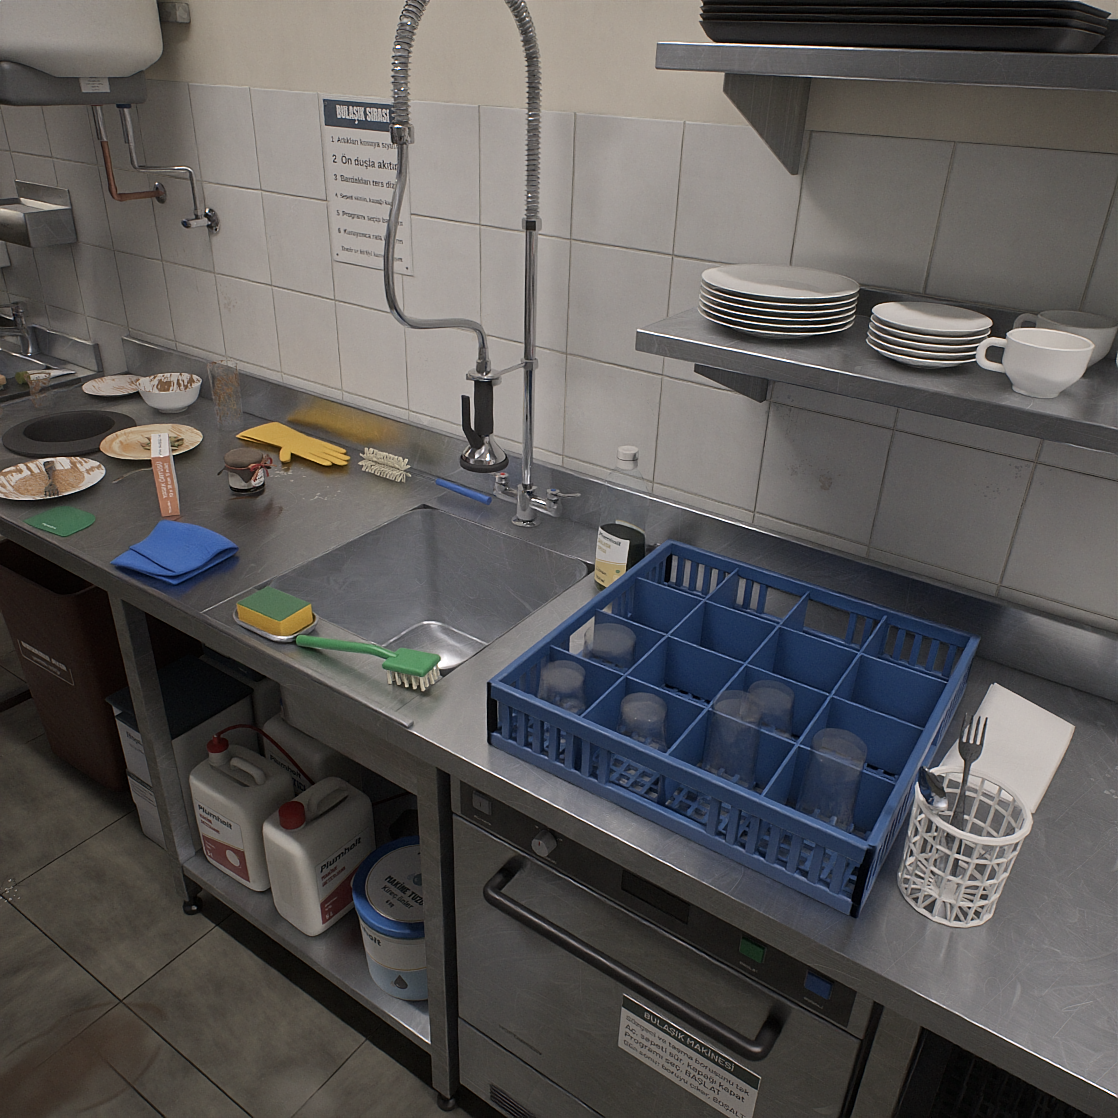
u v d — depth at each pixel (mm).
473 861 1345
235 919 2037
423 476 1922
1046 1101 1350
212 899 2082
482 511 1850
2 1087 1696
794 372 1156
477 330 1514
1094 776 1217
